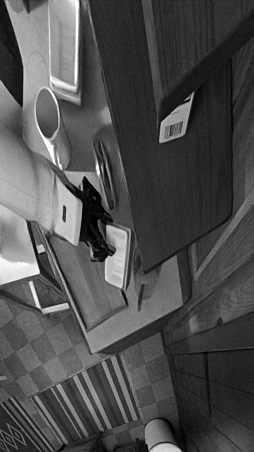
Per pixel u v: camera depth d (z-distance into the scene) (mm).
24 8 412
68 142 503
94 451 1844
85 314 755
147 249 377
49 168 299
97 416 2005
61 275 672
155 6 114
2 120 267
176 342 1006
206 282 509
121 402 1866
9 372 1818
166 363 1590
